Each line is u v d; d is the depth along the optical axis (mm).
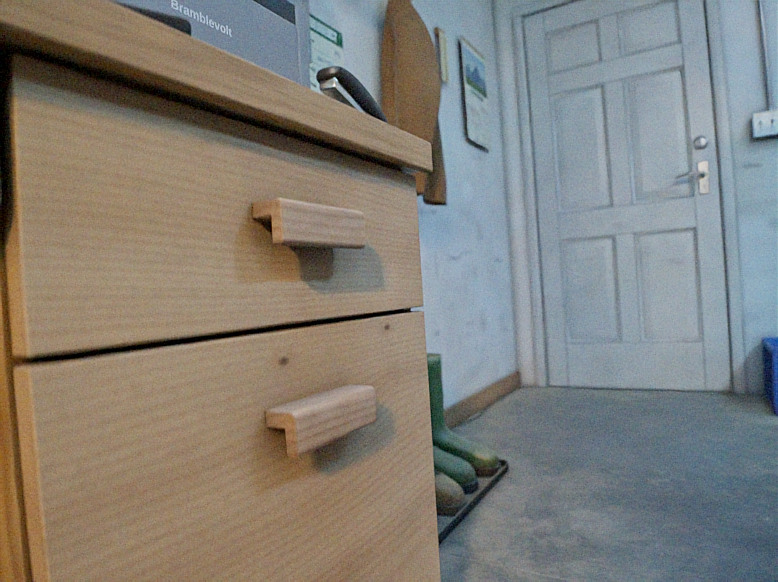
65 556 266
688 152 2421
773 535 1071
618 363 2612
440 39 2171
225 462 361
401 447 565
